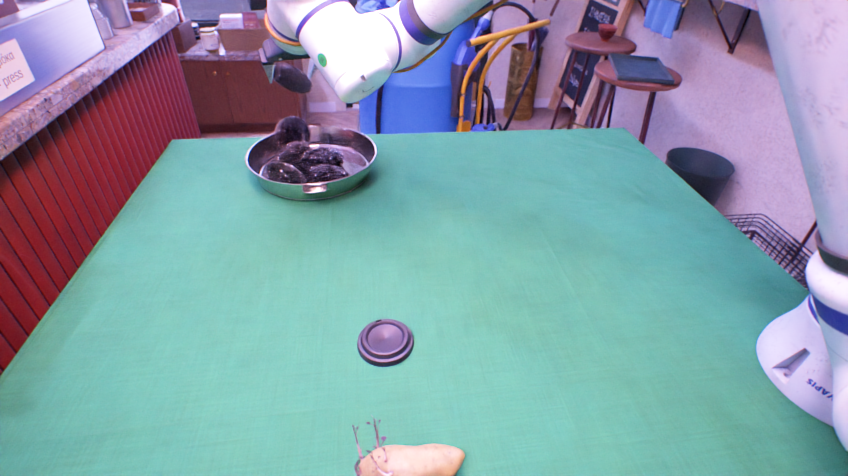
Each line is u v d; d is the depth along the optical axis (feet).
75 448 1.824
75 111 3.254
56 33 3.057
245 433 1.900
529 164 3.902
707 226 3.249
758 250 3.044
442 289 2.633
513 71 10.074
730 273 2.843
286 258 2.801
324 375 2.140
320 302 2.515
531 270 2.796
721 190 6.245
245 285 2.599
